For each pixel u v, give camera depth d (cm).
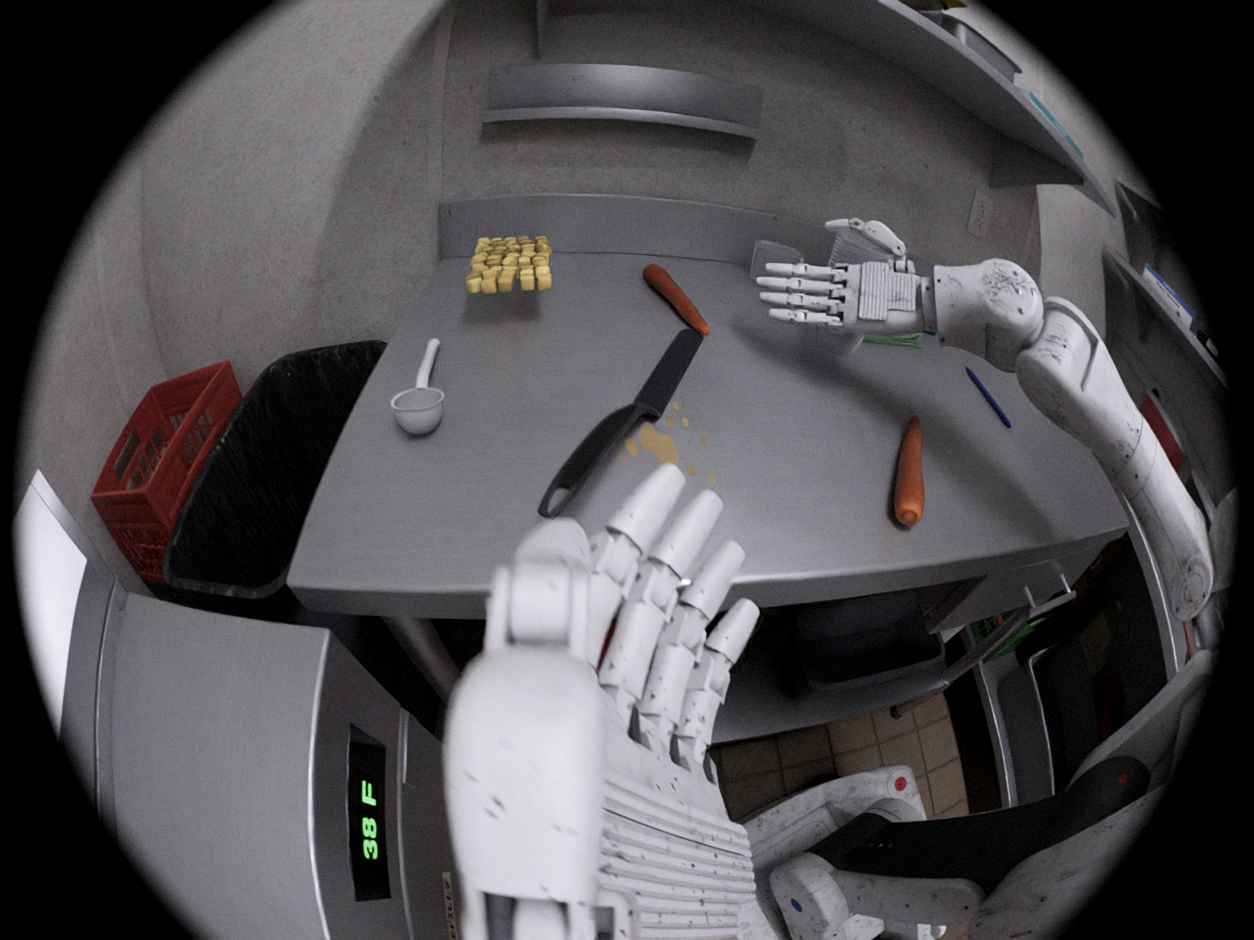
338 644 25.8
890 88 40.9
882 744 103.3
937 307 31.4
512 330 47.8
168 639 20.6
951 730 104.1
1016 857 15.5
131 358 46.0
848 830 47.0
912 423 41.3
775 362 48.0
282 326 66.8
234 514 57.0
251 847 13.2
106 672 13.9
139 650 18.5
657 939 6.0
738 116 50.3
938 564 32.0
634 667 13.3
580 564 8.0
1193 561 10.0
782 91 46.2
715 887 8.5
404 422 33.8
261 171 41.2
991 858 18.9
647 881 7.1
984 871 17.8
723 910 8.0
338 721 23.7
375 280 65.5
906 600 94.1
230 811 14.3
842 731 106.6
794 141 53.5
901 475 35.1
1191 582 10.2
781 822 64.8
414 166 51.8
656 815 8.9
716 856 9.4
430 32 31.8
